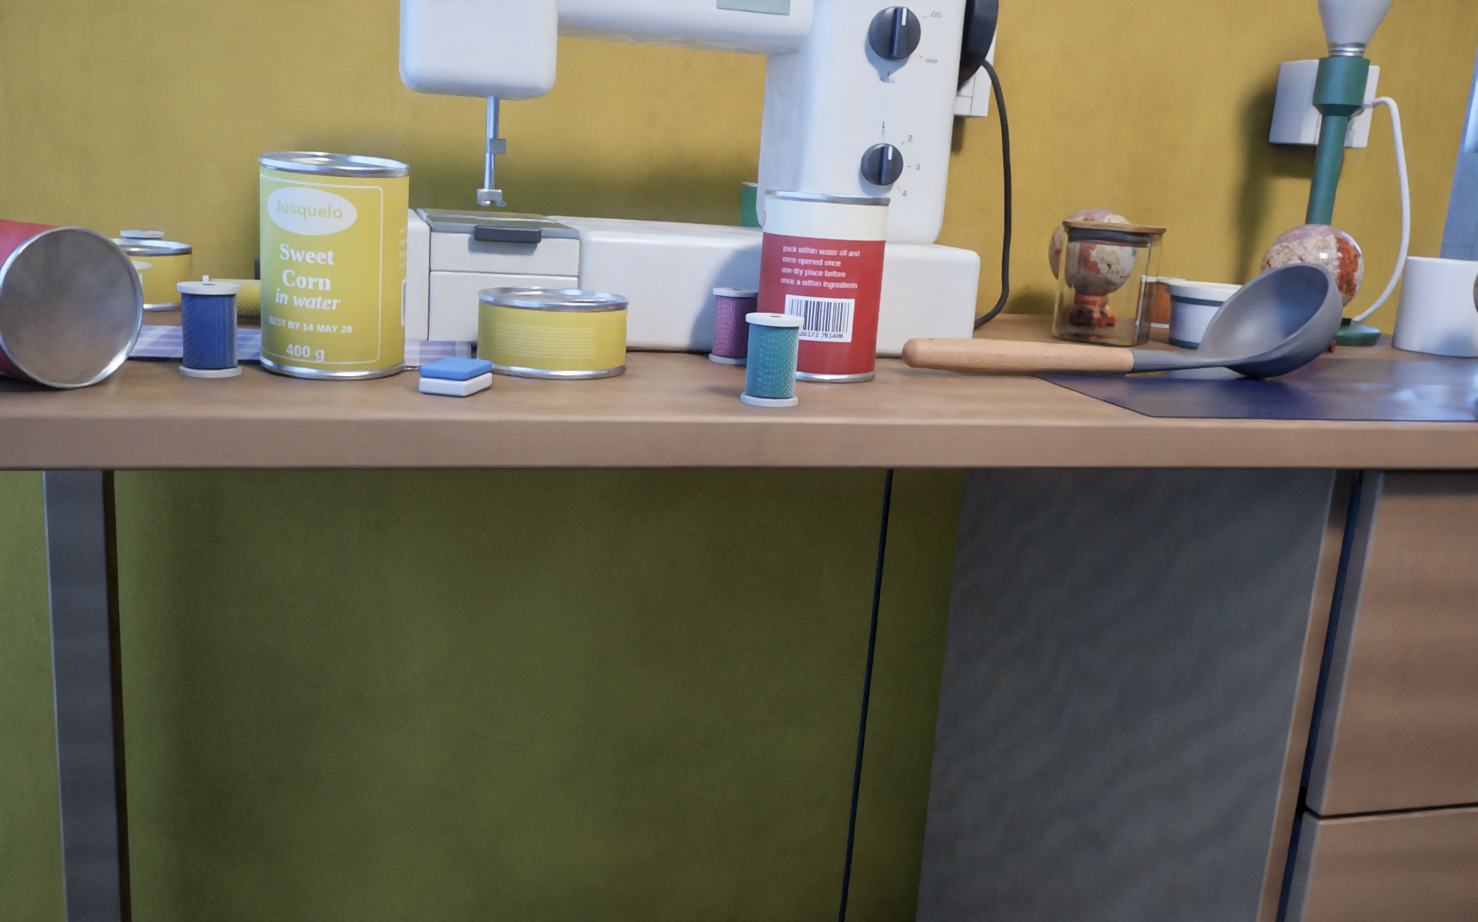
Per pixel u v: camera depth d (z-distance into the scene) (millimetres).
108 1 1025
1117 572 1011
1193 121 1305
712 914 1370
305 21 1066
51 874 1174
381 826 1248
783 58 913
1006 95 1245
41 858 1168
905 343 812
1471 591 814
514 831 1287
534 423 613
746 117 1183
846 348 758
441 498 1189
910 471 1311
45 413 556
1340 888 843
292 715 1199
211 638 1163
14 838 1157
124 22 1031
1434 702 828
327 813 1230
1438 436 759
